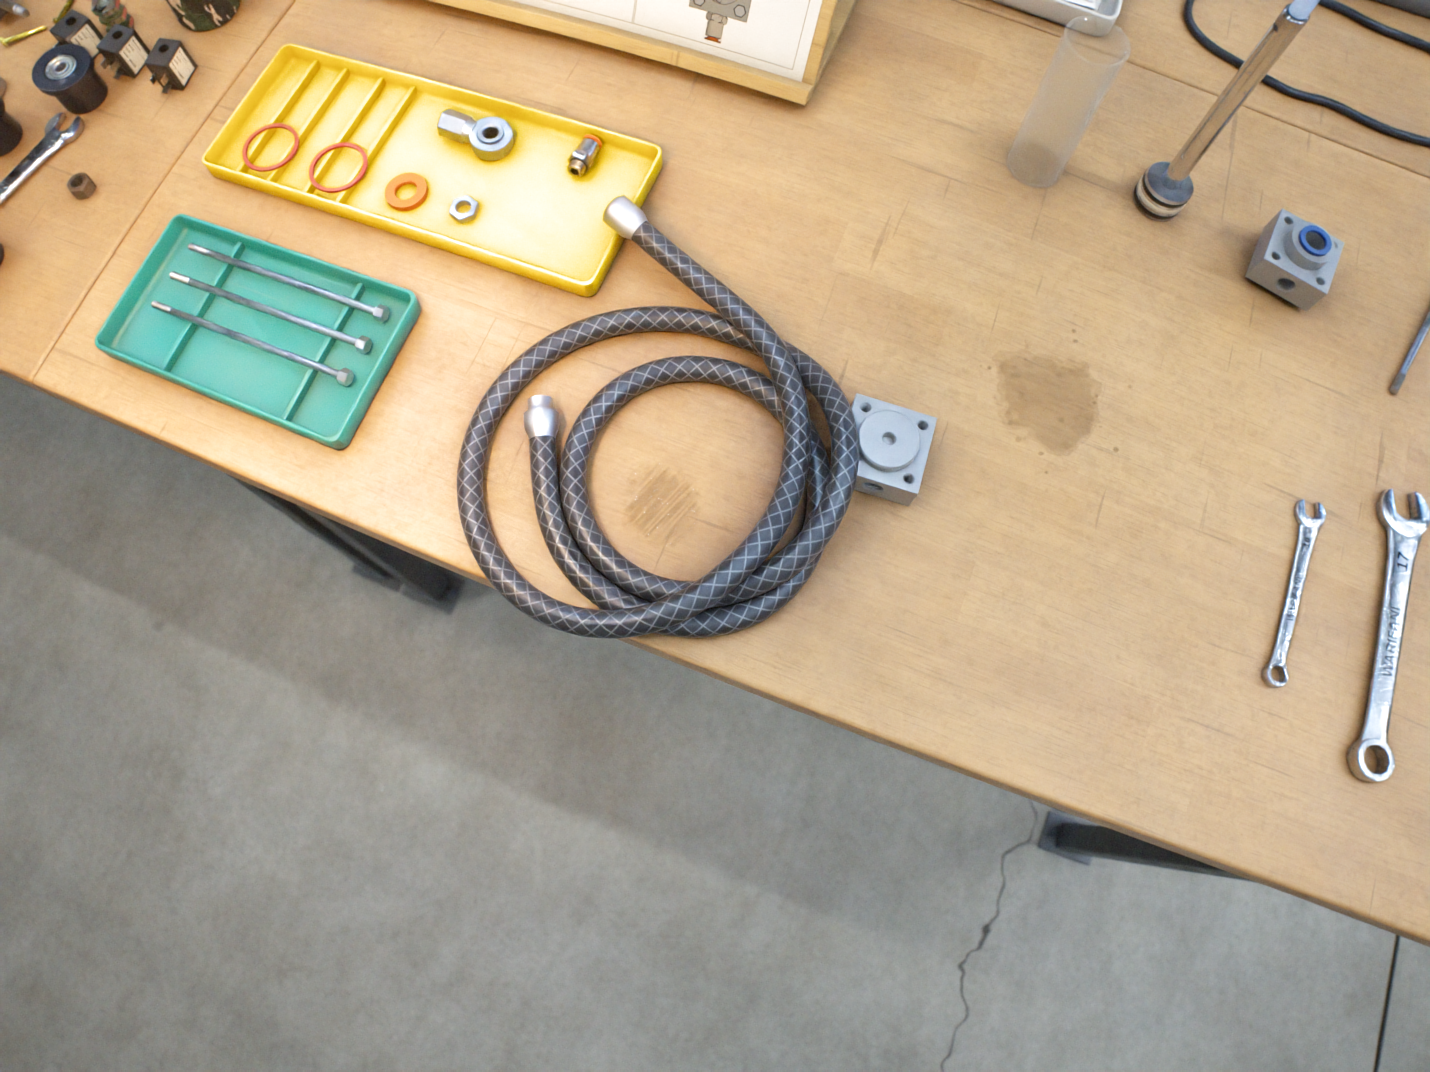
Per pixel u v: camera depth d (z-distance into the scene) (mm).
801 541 531
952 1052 1256
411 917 1307
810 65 647
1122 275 629
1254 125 674
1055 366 607
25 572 1455
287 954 1286
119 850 1325
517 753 1382
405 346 607
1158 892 1321
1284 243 601
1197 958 1291
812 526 532
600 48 685
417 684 1410
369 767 1372
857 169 652
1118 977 1285
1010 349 610
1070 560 567
